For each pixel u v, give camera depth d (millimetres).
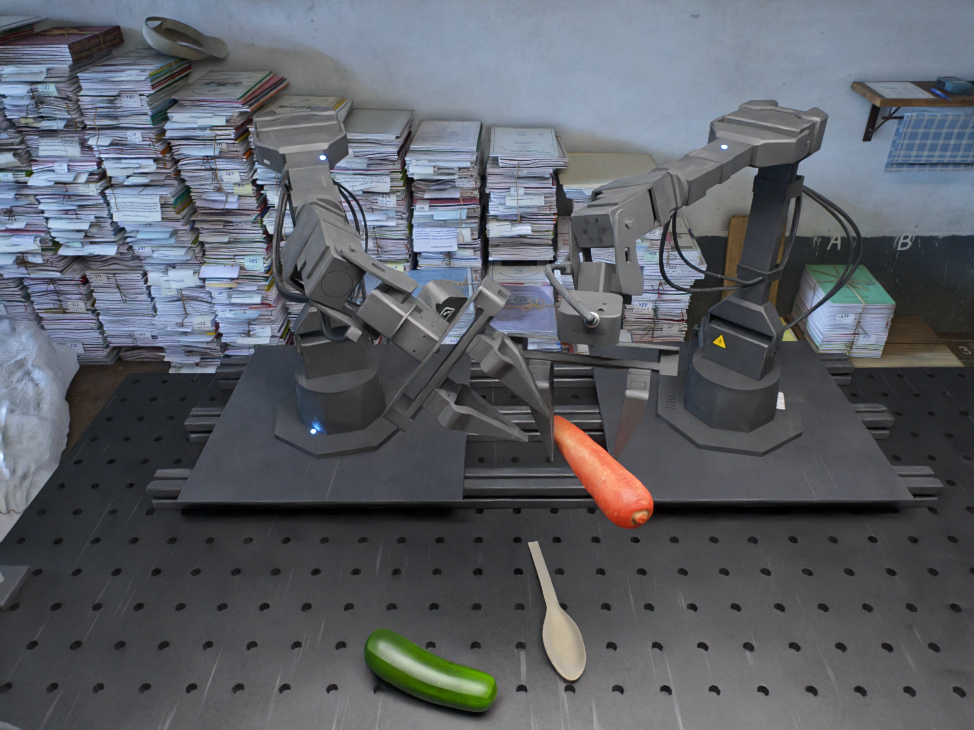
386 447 1014
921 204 2584
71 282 2602
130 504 995
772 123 775
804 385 1115
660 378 1139
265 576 886
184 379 1246
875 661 773
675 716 727
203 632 821
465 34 2351
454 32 2349
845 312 2472
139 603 857
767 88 2391
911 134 2230
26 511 988
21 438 2115
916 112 2206
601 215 607
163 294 2582
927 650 782
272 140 770
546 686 757
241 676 774
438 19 2330
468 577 878
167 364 2801
